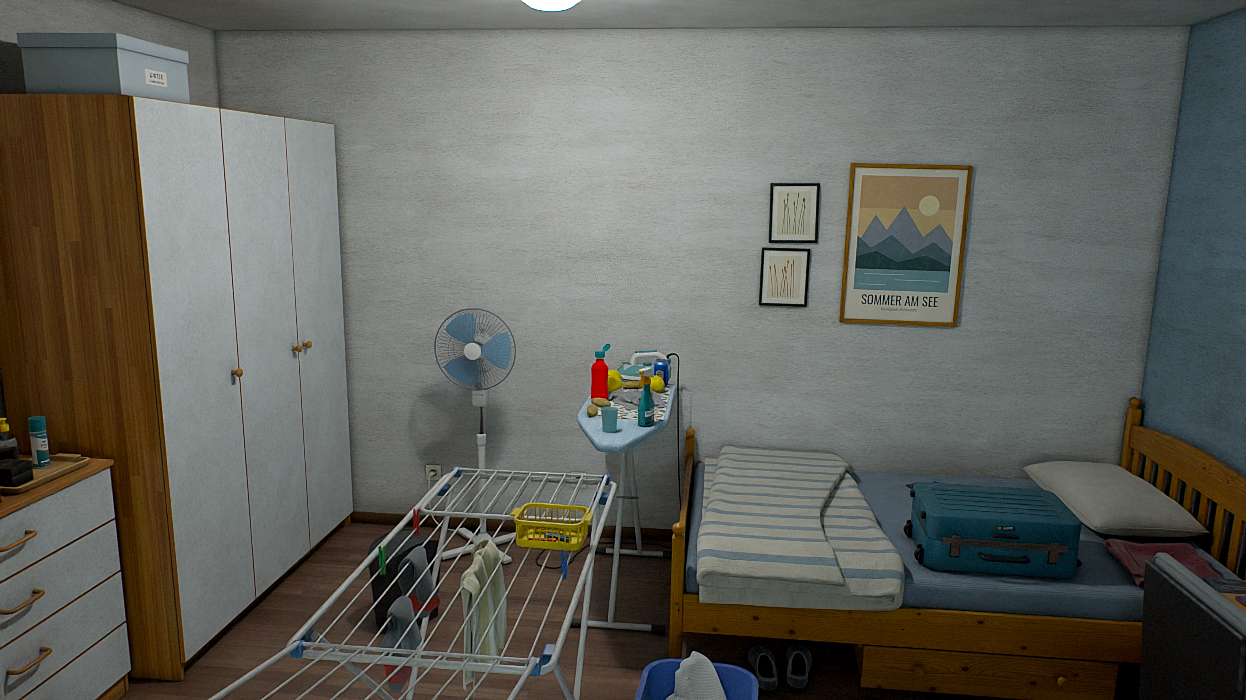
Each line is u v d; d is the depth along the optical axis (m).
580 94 4.096
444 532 2.580
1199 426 3.573
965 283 4.065
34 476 2.764
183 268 3.073
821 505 3.499
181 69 3.252
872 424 4.243
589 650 3.426
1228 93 3.451
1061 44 3.824
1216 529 3.344
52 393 3.014
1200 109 3.650
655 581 4.019
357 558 4.217
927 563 3.159
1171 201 3.858
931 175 3.983
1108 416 4.109
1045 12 3.498
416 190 4.273
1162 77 3.804
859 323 4.156
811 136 4.016
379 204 4.308
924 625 3.072
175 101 3.219
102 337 2.952
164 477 3.031
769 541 3.134
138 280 2.897
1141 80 3.816
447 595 3.858
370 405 4.519
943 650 3.091
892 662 3.116
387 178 4.278
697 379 4.297
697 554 3.114
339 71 4.203
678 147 4.093
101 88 2.905
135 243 2.873
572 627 3.599
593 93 4.089
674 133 4.083
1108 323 4.028
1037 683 3.070
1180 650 2.096
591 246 4.229
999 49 3.856
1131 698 3.155
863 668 3.133
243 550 3.535
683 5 3.455
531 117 4.143
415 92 4.181
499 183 4.220
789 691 3.170
